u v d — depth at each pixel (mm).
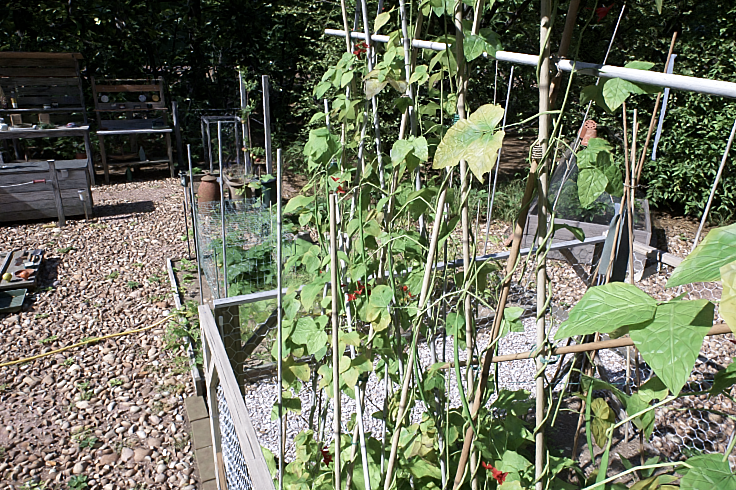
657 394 507
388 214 1280
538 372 883
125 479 2394
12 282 4091
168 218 6021
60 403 2872
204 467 2436
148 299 4052
